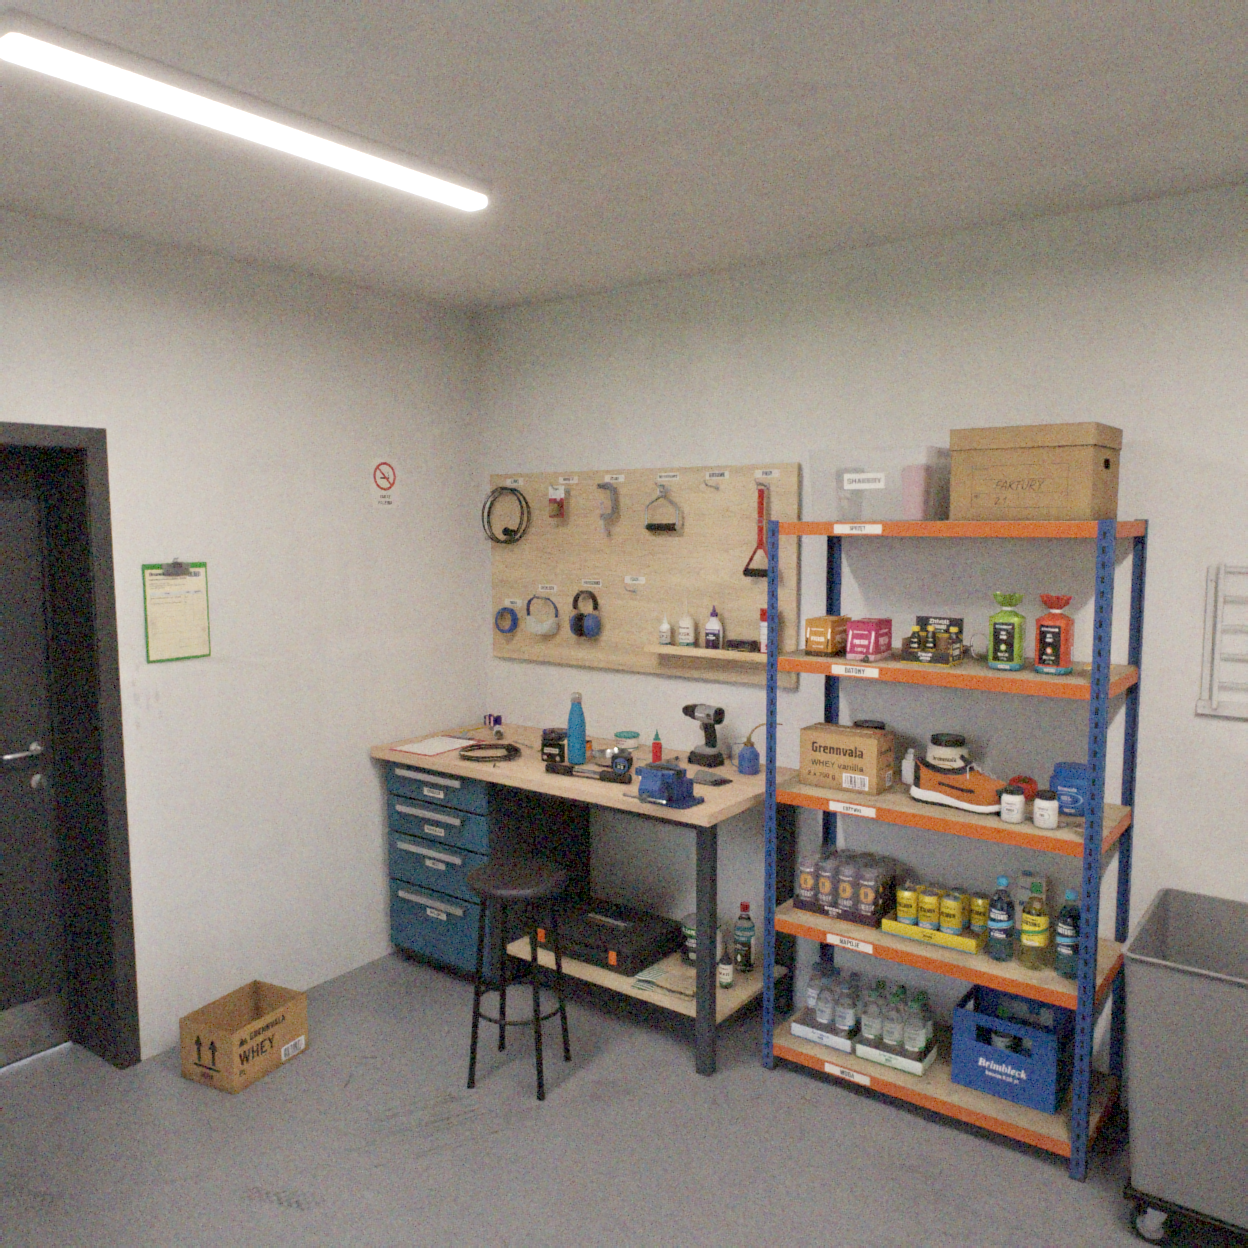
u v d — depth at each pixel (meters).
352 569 4.026
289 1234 2.610
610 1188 2.784
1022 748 3.245
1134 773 3.027
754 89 2.150
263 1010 3.598
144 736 3.392
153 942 3.459
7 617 3.320
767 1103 3.186
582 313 4.146
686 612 3.862
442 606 4.417
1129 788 3.062
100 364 3.207
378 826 4.207
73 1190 2.783
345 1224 2.646
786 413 3.639
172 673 3.457
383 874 4.243
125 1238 2.597
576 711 3.775
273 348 3.690
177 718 3.481
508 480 4.421
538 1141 2.995
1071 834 2.793
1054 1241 2.575
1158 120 2.326
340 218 3.063
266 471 3.697
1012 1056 2.999
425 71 2.058
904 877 3.521
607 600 4.153
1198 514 2.897
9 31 1.819
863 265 3.423
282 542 3.767
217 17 1.834
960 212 3.024
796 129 2.372
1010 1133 2.912
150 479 3.357
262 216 3.041
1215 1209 2.437
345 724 4.043
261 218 3.061
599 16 1.835
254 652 3.701
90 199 2.874
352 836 4.103
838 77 2.093
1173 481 2.928
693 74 2.076
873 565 3.492
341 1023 3.700
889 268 3.371
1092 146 2.488
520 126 2.349
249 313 3.606
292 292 3.739
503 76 2.083
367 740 4.135
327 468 3.905
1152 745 3.019
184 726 3.502
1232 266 2.798
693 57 2.000
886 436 3.426
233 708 3.647
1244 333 2.795
